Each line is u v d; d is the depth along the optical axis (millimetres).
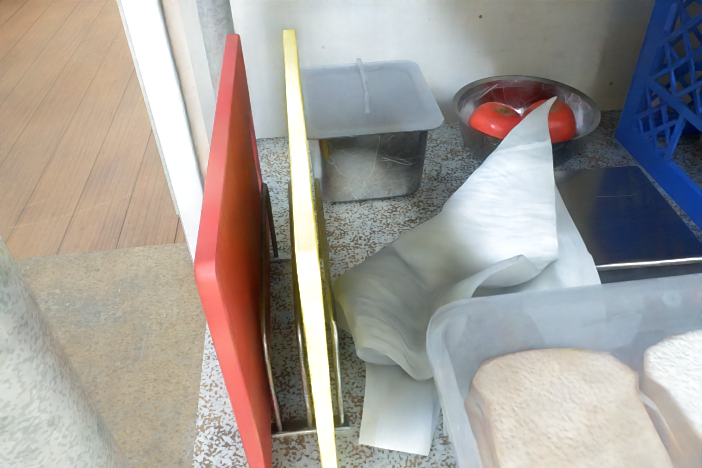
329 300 401
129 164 1279
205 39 661
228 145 350
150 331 905
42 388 139
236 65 441
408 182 660
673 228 559
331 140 608
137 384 829
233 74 425
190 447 751
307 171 324
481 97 761
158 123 815
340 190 656
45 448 145
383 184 657
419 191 685
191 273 1004
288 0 743
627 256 531
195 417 785
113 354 872
